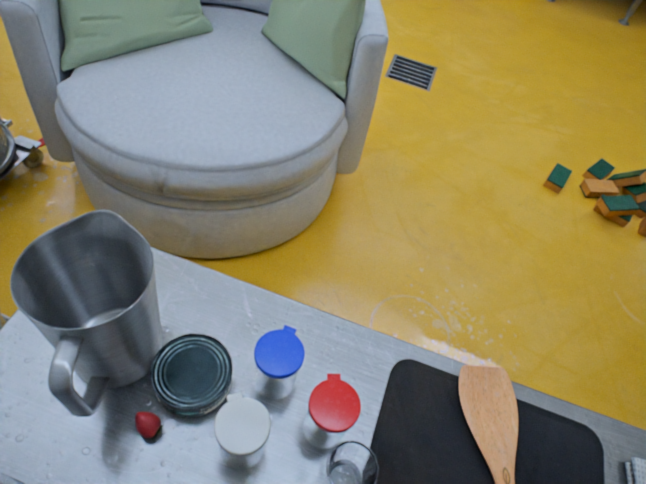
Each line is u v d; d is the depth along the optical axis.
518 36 3.058
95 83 1.446
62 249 0.471
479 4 3.244
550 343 1.718
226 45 1.672
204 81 1.534
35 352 0.536
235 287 0.625
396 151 2.211
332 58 1.494
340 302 1.687
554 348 1.708
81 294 0.528
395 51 2.723
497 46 2.938
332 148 1.562
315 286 1.710
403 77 2.763
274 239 1.708
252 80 1.578
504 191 2.162
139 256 0.490
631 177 2.183
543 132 2.477
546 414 0.580
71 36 1.442
